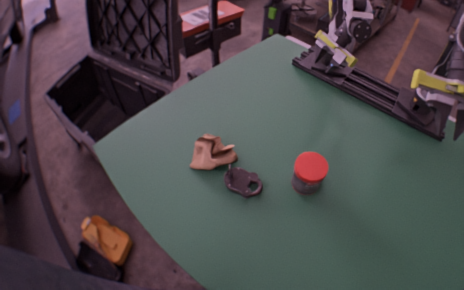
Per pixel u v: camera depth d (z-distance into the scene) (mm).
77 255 444
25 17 1736
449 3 7317
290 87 815
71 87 994
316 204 498
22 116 676
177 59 1111
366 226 472
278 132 647
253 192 472
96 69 1160
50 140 886
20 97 753
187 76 1863
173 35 1014
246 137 607
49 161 766
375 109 820
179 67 1159
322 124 710
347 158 626
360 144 676
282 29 2534
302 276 355
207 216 409
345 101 820
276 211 463
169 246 325
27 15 1807
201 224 391
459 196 572
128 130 502
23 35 1143
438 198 560
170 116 588
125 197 364
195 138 558
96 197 847
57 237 374
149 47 1152
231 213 432
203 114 628
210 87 722
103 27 1168
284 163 571
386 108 798
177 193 427
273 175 536
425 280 363
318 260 390
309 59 919
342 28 706
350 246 426
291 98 772
